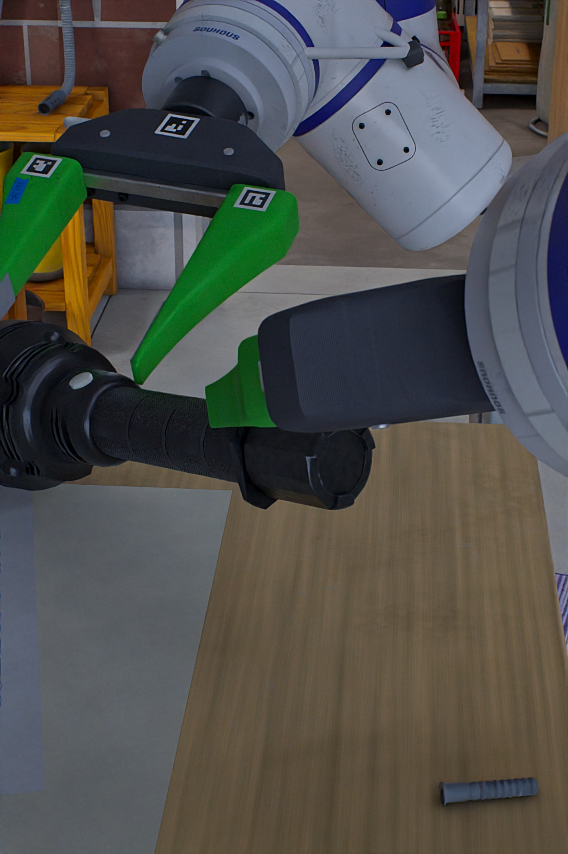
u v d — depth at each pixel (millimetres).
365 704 685
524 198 370
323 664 712
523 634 734
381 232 3798
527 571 784
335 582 775
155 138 865
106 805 624
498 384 384
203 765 647
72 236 3025
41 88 3236
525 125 4665
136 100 3263
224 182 849
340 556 797
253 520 830
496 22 5142
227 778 640
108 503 846
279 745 659
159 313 775
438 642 728
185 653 719
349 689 695
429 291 430
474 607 755
